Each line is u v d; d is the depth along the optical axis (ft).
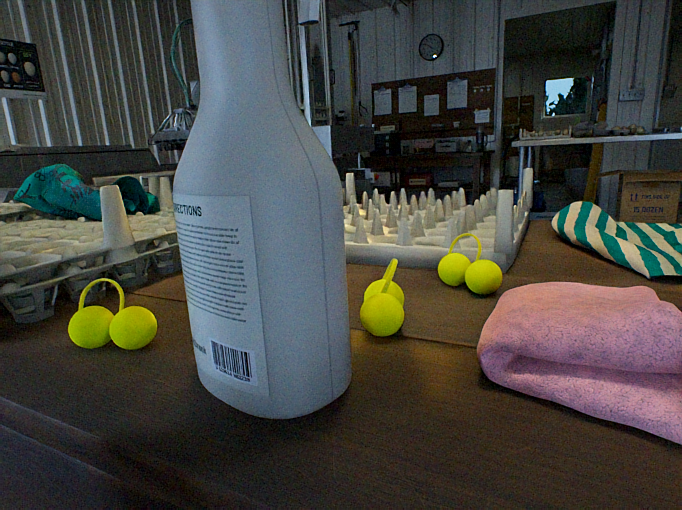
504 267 1.390
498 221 1.352
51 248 1.483
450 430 0.655
